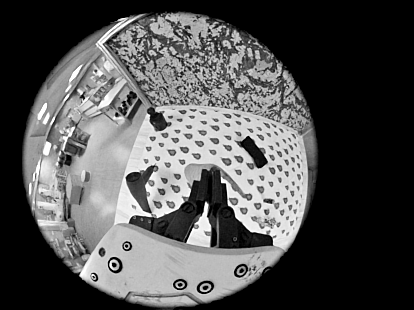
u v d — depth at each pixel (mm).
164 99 690
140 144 729
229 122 546
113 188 1856
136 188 403
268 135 420
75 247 1315
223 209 52
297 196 208
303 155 233
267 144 413
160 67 398
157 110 787
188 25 111
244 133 492
